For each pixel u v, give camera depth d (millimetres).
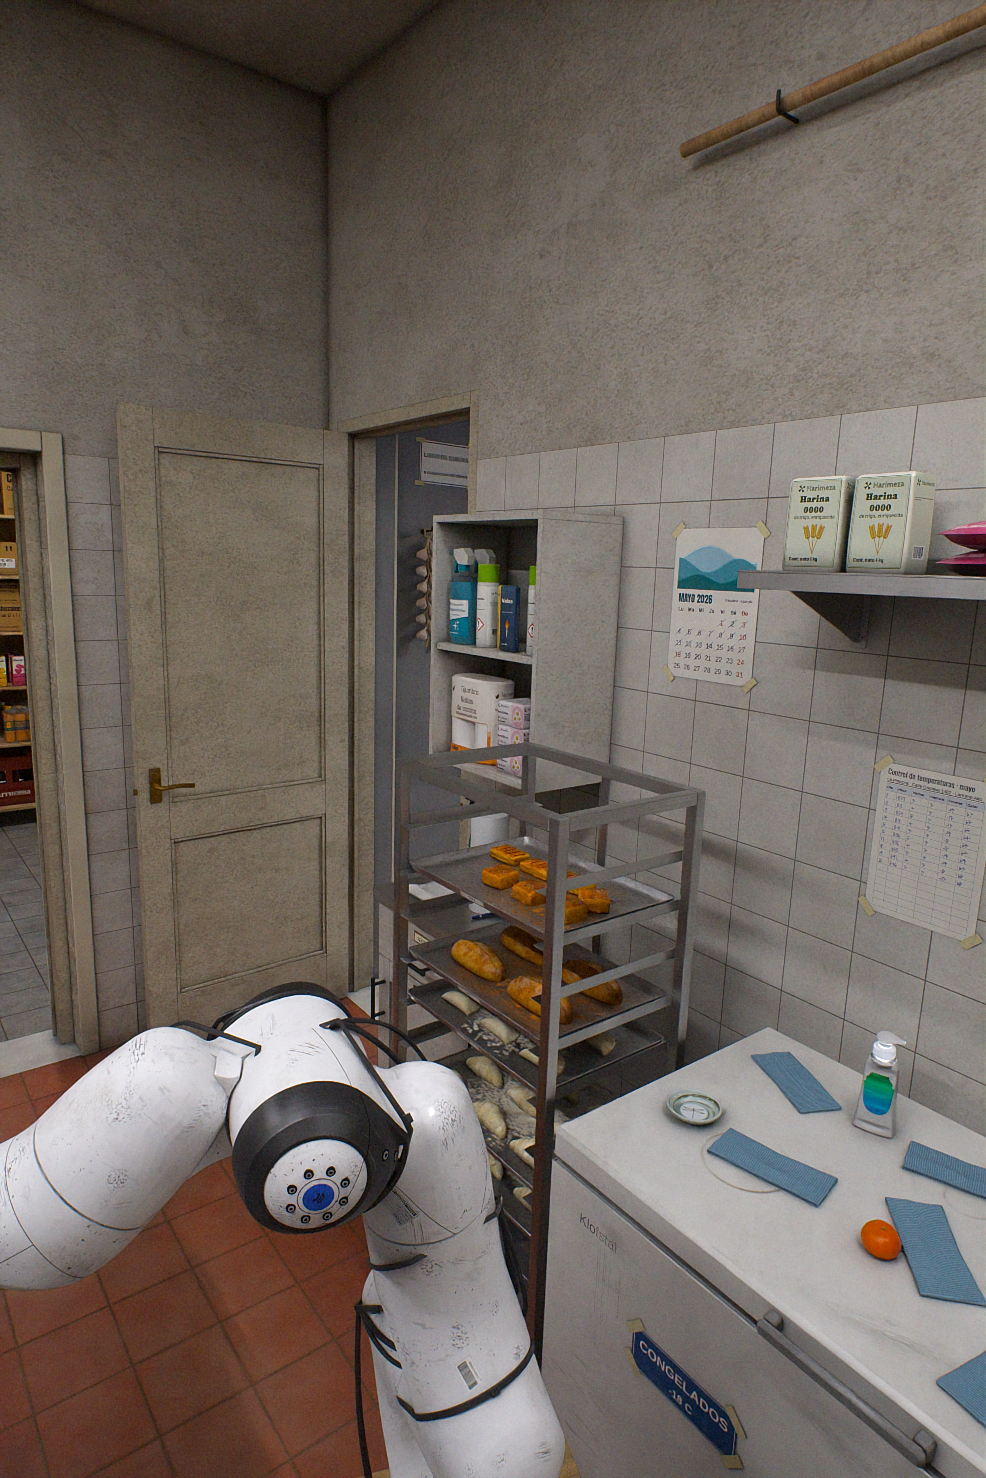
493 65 2386
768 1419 1174
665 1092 1597
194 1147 613
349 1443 1811
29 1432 1812
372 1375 1964
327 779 3402
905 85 1530
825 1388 1055
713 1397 1250
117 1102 595
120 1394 1900
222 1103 628
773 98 1733
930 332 1536
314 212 3151
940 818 1600
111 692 3020
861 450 1656
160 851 3031
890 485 1383
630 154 2034
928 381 1546
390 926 2431
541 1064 1527
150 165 2809
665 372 2012
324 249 3196
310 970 3504
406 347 2853
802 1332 1116
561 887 1459
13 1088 2966
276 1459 1774
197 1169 642
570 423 2277
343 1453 1791
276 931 3389
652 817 2175
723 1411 1236
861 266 1623
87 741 3000
